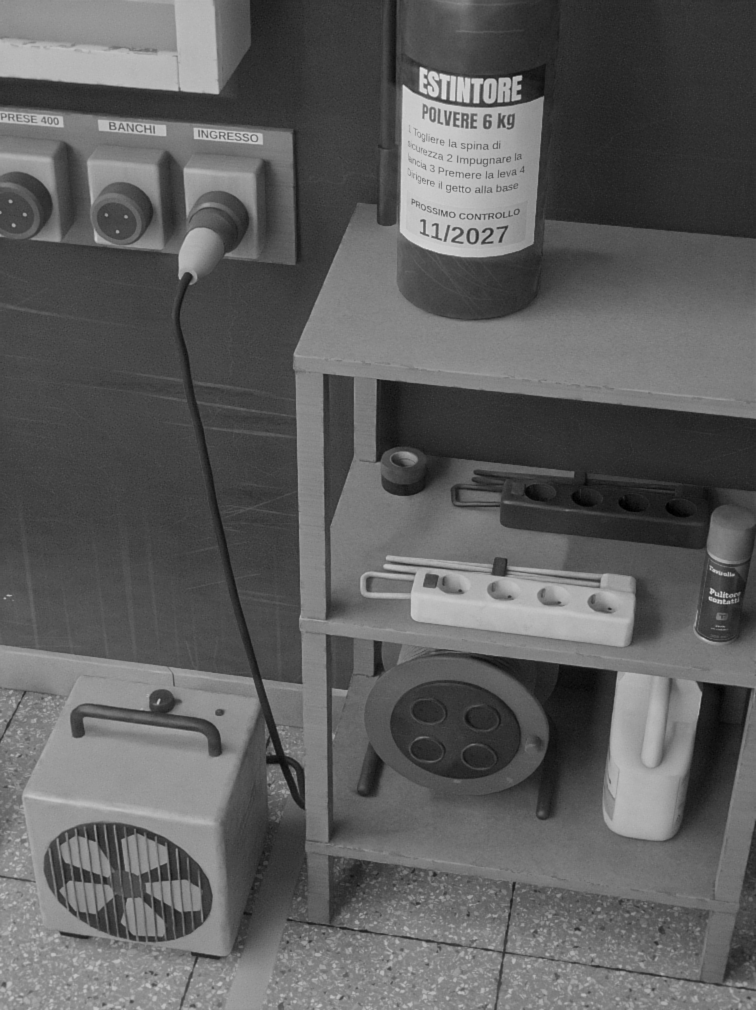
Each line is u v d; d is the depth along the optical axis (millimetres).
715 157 1956
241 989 2206
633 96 1931
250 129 2028
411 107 1714
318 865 2226
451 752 2173
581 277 1903
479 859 2180
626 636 1929
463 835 2212
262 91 2009
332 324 1815
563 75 1932
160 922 2193
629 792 2161
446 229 1760
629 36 1891
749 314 1840
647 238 1981
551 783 2268
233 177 2013
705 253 1952
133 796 2100
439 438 2255
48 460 2397
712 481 2217
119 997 2194
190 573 2474
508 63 1652
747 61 1884
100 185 2052
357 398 2178
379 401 2200
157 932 2206
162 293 2200
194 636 2546
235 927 2225
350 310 1839
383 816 2238
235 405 2283
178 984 2212
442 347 1778
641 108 1938
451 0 1623
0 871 2363
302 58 1976
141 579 2498
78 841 2128
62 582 2529
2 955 2247
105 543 2469
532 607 1932
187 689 2259
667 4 1863
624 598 1946
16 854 2389
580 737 2361
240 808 2168
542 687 2265
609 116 1950
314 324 1814
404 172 1769
